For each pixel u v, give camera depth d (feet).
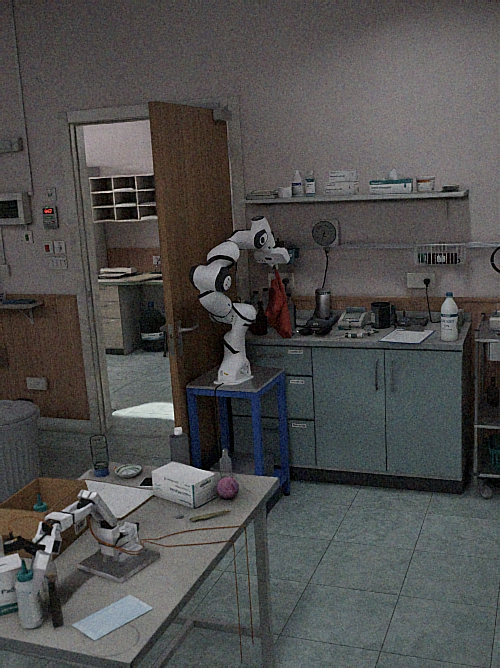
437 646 9.488
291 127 14.682
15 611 6.291
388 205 14.388
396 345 13.149
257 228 12.864
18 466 13.997
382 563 11.525
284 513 13.359
